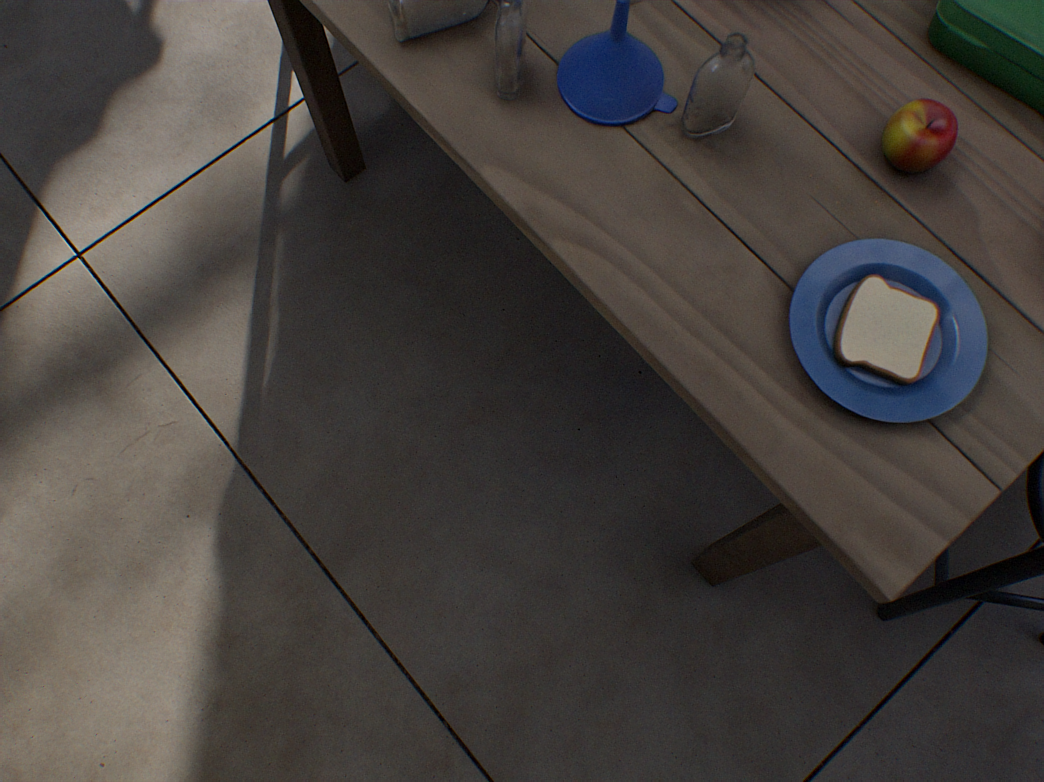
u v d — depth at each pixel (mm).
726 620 1487
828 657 1469
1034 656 1470
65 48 1836
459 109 929
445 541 1526
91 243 1699
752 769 1416
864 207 895
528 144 916
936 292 852
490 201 1728
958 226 888
